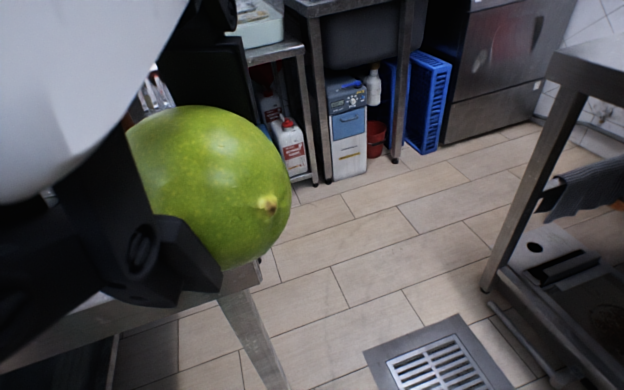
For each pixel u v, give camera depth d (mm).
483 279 1114
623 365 817
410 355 1019
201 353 1116
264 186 99
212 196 91
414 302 1155
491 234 1336
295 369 1036
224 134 97
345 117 1487
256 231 101
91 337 348
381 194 1606
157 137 95
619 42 635
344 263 1321
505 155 1710
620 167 872
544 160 754
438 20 1545
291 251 1405
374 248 1359
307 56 1956
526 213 871
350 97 1428
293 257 1379
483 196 1505
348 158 1645
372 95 1636
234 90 117
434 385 952
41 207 62
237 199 94
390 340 1066
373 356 1032
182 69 111
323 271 1305
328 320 1146
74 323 327
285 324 1156
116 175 50
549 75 671
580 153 1646
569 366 931
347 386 980
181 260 75
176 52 106
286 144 1508
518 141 1788
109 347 967
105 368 920
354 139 1583
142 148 95
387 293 1196
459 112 1682
